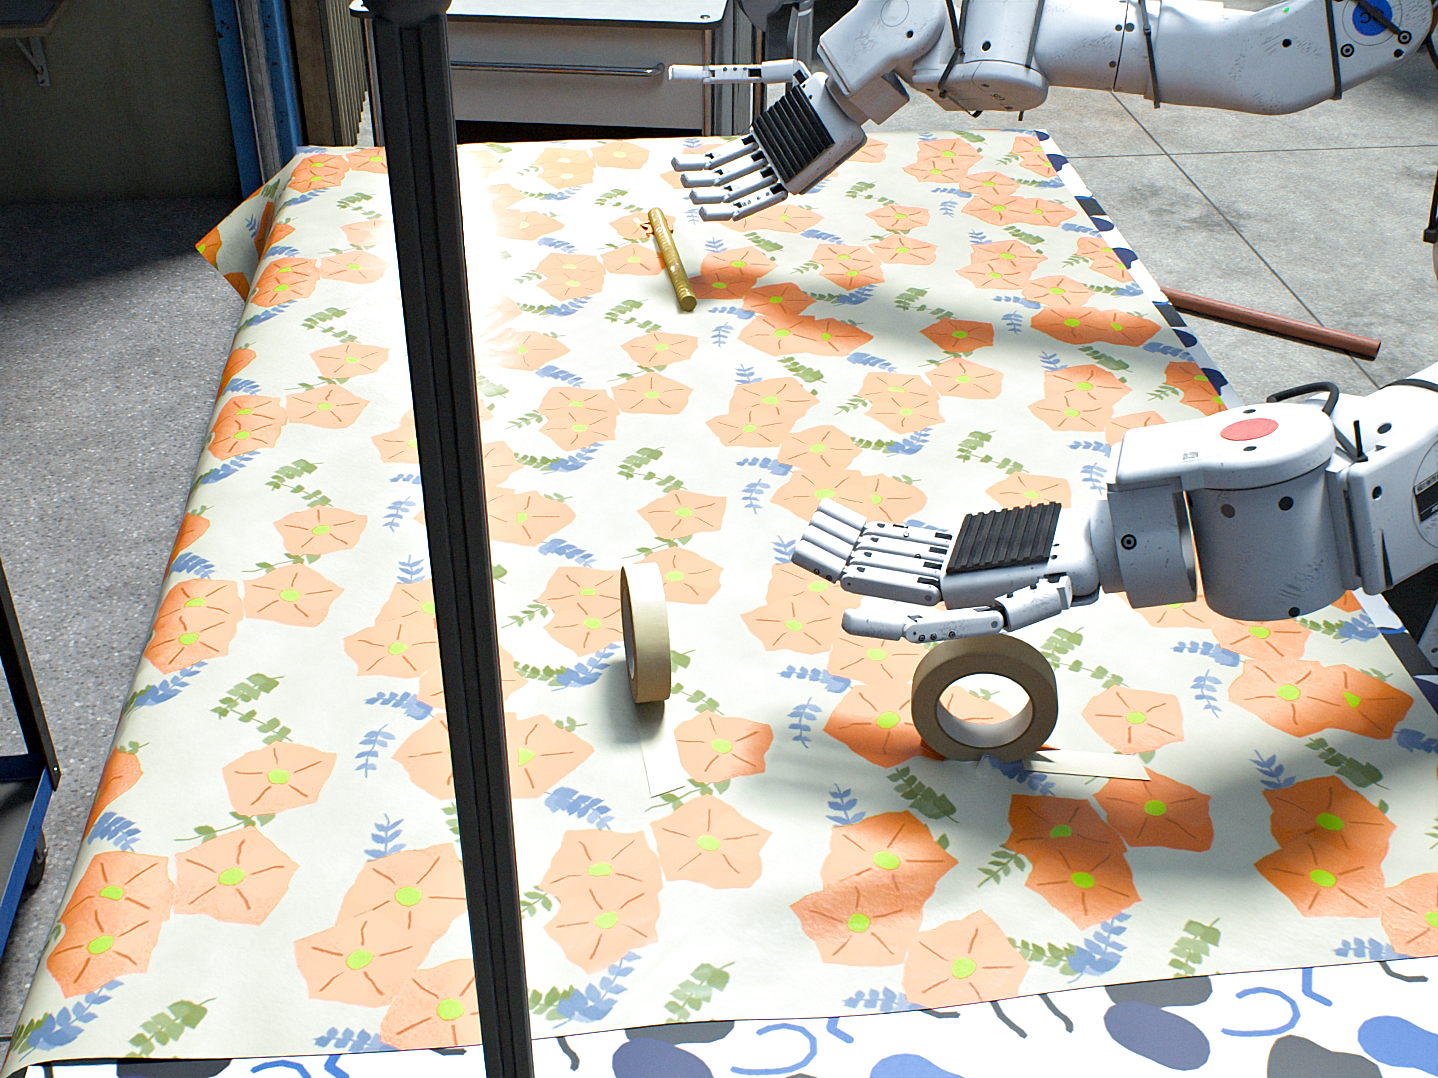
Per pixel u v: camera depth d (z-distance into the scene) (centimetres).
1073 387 139.9
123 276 341.2
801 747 101.9
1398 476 85.8
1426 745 102.6
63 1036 82.9
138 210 369.2
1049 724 98.2
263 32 342.7
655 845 94.9
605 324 148.8
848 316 150.5
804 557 94.3
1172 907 91.3
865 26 142.9
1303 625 112.7
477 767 63.4
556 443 131.6
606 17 199.2
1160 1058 83.0
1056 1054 83.1
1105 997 86.2
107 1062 82.2
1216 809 97.7
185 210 369.4
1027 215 169.8
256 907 90.6
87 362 310.5
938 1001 85.8
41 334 319.6
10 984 188.1
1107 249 163.1
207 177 373.2
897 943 89.0
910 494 125.9
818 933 89.5
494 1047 71.6
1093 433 133.7
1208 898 91.9
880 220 168.4
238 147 357.5
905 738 102.6
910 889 92.3
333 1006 85.1
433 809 97.2
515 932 67.9
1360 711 105.3
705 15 199.7
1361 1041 83.9
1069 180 177.9
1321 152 404.7
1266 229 366.0
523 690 106.3
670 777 99.5
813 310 151.5
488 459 129.5
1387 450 85.7
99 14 351.1
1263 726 104.0
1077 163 397.1
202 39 356.4
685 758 101.0
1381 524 86.0
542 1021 84.5
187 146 368.8
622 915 90.5
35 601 248.4
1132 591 90.1
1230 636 111.6
